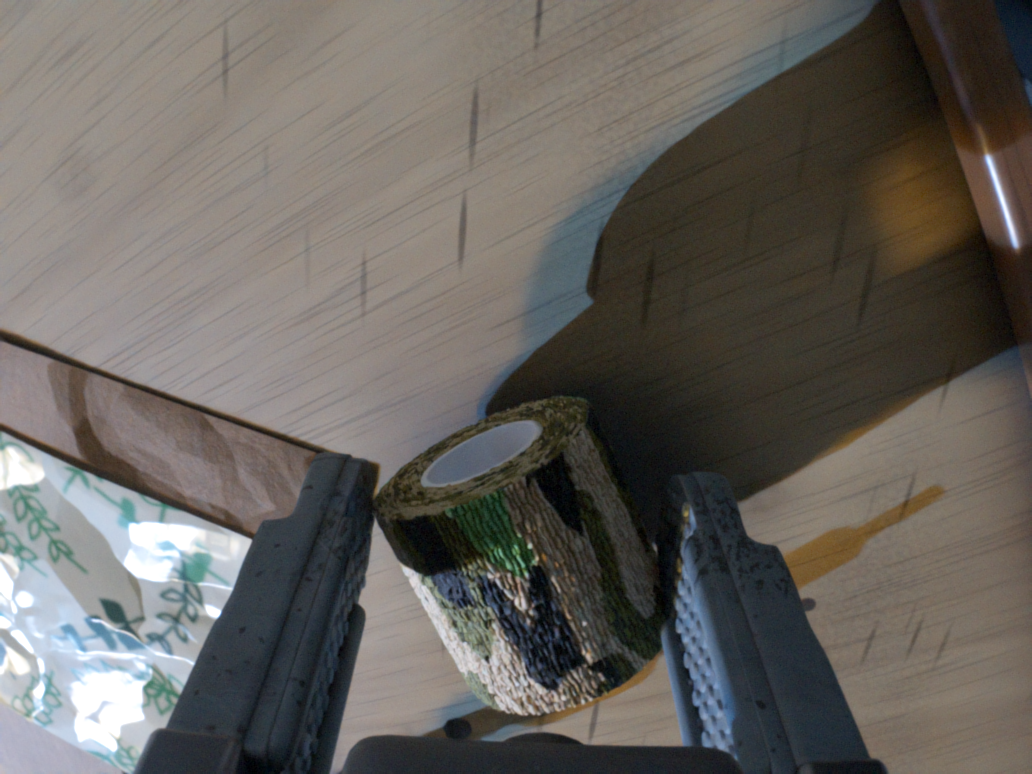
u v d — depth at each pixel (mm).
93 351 194
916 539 162
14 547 224
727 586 112
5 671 251
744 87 138
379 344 174
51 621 232
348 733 224
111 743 249
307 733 102
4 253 190
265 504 197
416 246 164
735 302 153
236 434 191
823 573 170
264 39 154
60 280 189
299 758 95
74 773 268
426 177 158
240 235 172
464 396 174
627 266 155
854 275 145
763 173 143
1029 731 172
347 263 169
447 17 145
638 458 170
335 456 138
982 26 111
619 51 140
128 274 183
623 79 142
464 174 156
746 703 92
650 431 167
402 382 176
